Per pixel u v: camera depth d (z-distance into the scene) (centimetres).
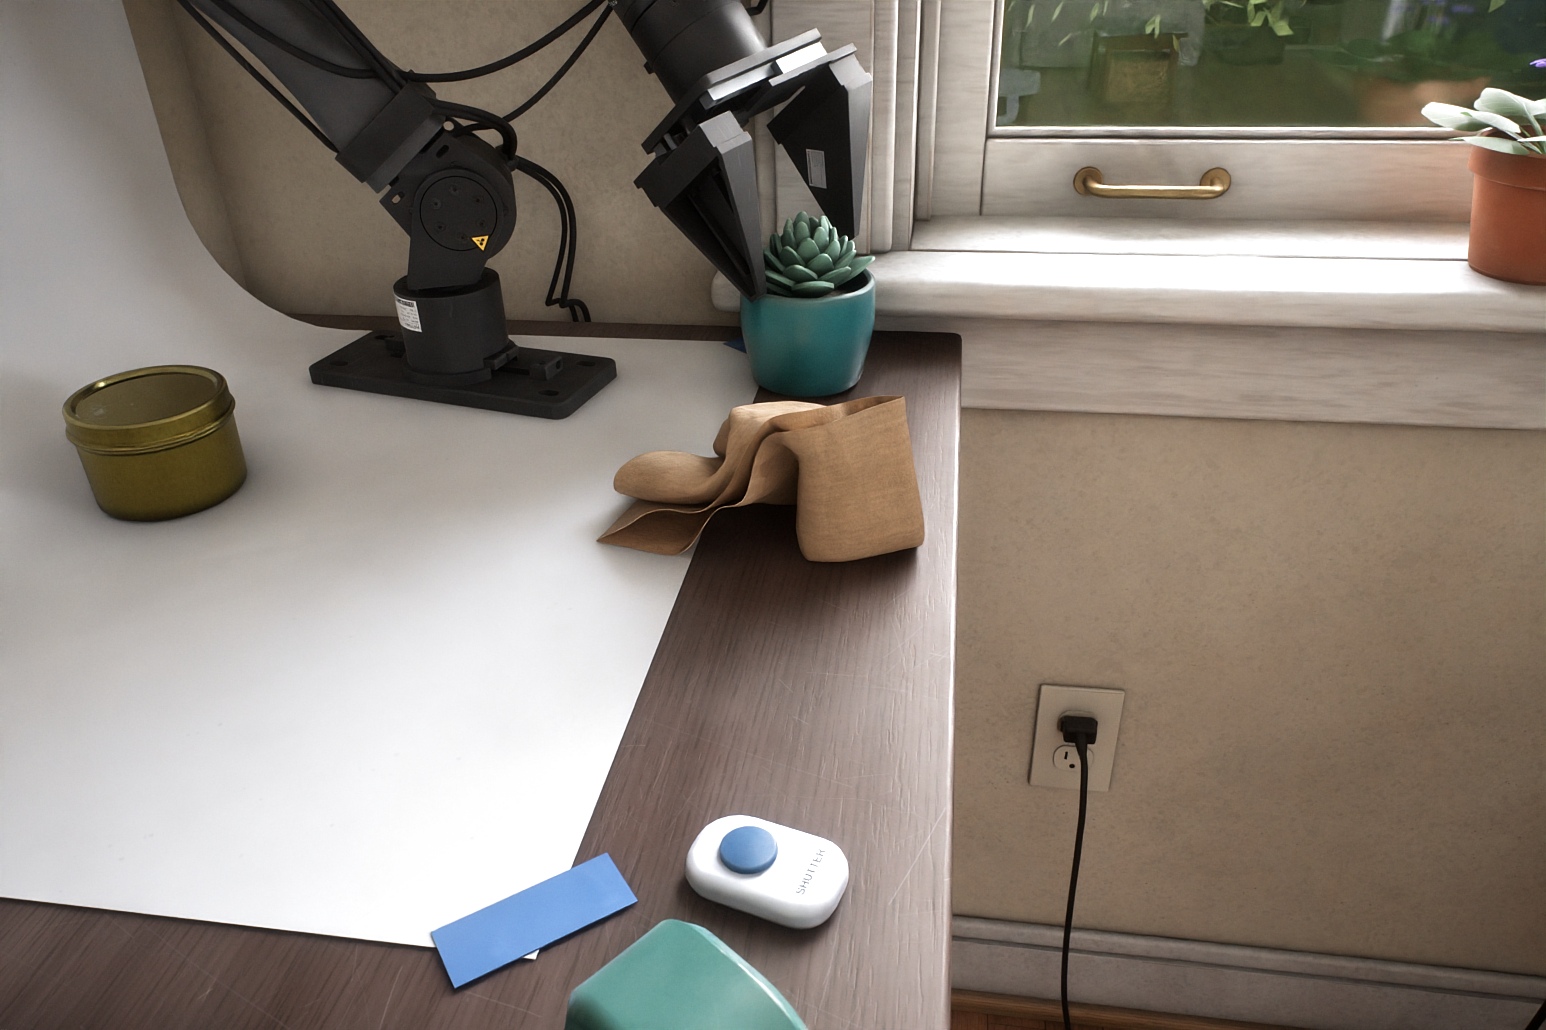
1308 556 87.0
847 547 52.0
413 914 36.0
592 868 37.3
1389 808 98.0
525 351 74.1
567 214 82.4
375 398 70.9
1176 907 107.8
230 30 58.3
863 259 67.7
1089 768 100.3
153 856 38.4
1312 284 70.7
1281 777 98.1
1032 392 81.9
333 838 38.9
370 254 86.5
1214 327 77.4
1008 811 105.0
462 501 59.1
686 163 60.4
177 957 35.0
